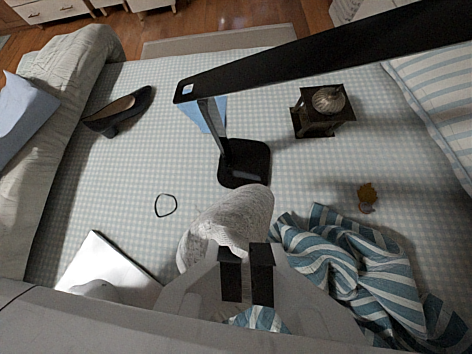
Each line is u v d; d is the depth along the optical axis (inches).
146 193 20.30
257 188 8.50
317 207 16.36
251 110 21.90
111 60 33.18
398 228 14.77
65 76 23.63
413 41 3.84
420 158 16.42
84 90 25.40
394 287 11.50
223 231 3.16
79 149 24.44
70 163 23.90
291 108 20.28
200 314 2.00
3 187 17.86
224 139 13.69
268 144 19.75
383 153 17.24
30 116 18.93
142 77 27.52
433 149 16.49
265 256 2.80
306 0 56.61
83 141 24.92
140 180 21.06
